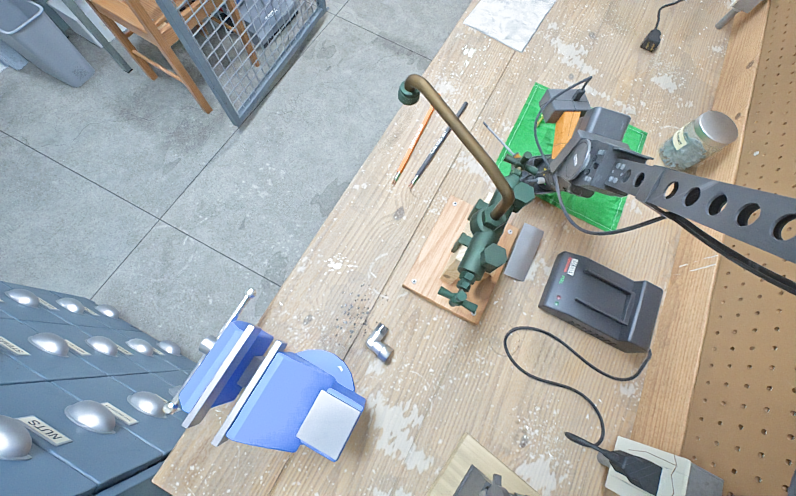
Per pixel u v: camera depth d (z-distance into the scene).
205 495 0.474
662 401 0.519
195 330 1.377
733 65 0.786
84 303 1.239
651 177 0.317
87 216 1.493
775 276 0.221
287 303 0.566
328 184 1.634
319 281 0.582
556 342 0.580
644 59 0.814
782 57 0.638
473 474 0.476
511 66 0.774
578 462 0.523
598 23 0.842
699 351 0.503
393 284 0.590
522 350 0.571
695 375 0.491
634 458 0.392
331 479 0.491
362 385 0.534
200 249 1.485
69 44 1.574
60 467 0.483
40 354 0.743
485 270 0.432
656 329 0.601
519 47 0.792
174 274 1.442
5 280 1.382
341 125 1.748
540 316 0.593
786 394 0.370
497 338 0.575
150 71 1.703
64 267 1.416
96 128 1.634
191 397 0.366
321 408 0.420
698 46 0.843
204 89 1.753
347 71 1.864
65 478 0.469
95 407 0.617
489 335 0.575
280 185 1.613
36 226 1.462
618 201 0.679
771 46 0.684
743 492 0.363
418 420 0.525
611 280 0.577
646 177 0.324
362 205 0.634
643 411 0.543
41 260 1.418
